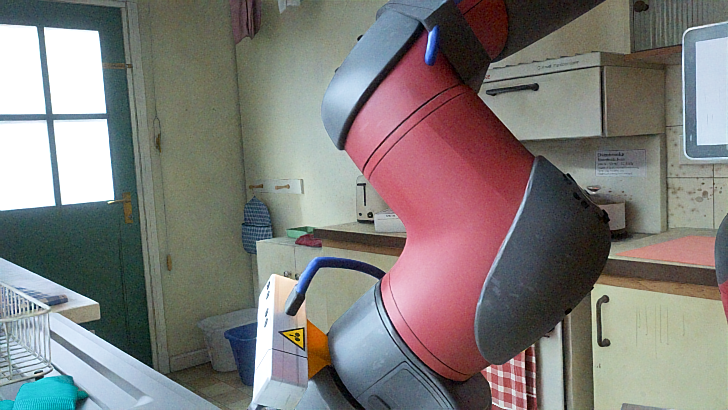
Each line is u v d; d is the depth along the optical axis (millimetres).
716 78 765
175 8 3581
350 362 387
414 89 356
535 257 333
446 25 360
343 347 393
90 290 3343
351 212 3135
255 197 3689
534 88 1803
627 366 1558
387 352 374
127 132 3431
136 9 3426
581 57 1698
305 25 3268
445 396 370
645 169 1926
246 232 3715
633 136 1945
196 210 3699
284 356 372
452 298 353
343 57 3060
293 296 395
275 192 3621
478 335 351
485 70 384
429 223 358
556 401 1610
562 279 337
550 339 1605
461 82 372
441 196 349
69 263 3272
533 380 1618
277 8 3446
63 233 3238
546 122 1800
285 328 391
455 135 349
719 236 710
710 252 1517
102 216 3360
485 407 389
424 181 352
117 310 3437
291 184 3487
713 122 772
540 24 411
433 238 359
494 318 346
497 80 1919
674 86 1885
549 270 334
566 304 349
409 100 354
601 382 1617
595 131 1689
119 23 3386
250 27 3171
